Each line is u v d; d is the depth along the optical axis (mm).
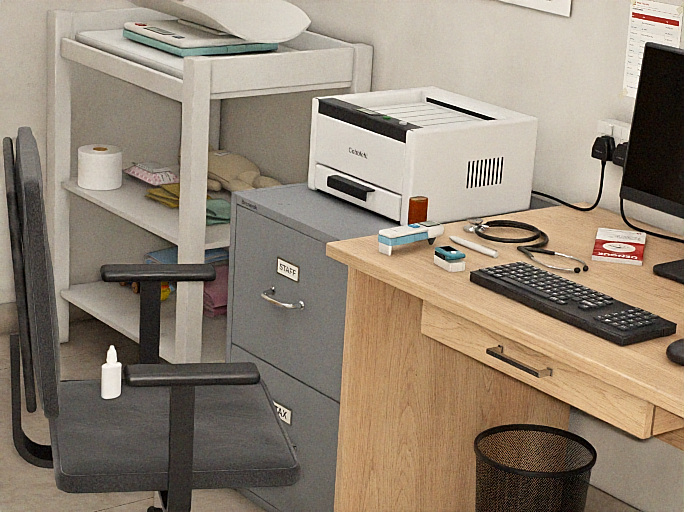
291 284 3701
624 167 3449
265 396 3374
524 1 3887
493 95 4025
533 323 3001
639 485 3808
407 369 3577
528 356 3026
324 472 3696
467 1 4054
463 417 3718
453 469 3744
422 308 3252
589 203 3810
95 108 4911
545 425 3887
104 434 3113
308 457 3739
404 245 3414
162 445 3087
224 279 4757
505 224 3550
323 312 3618
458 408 3701
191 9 4329
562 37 3814
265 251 3766
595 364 2830
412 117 3839
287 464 3062
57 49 4612
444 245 3430
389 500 3651
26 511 3840
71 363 4731
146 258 4945
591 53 3748
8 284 4897
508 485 3528
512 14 3935
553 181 3899
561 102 3844
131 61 4391
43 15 4732
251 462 3051
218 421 3219
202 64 4066
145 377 2856
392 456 3620
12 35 4692
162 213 4479
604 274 3303
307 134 4655
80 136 4907
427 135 3590
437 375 3635
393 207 3653
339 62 4330
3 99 4728
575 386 2939
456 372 3667
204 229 4201
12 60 4713
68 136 4705
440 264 3285
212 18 4254
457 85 4124
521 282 3143
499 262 3340
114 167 4664
